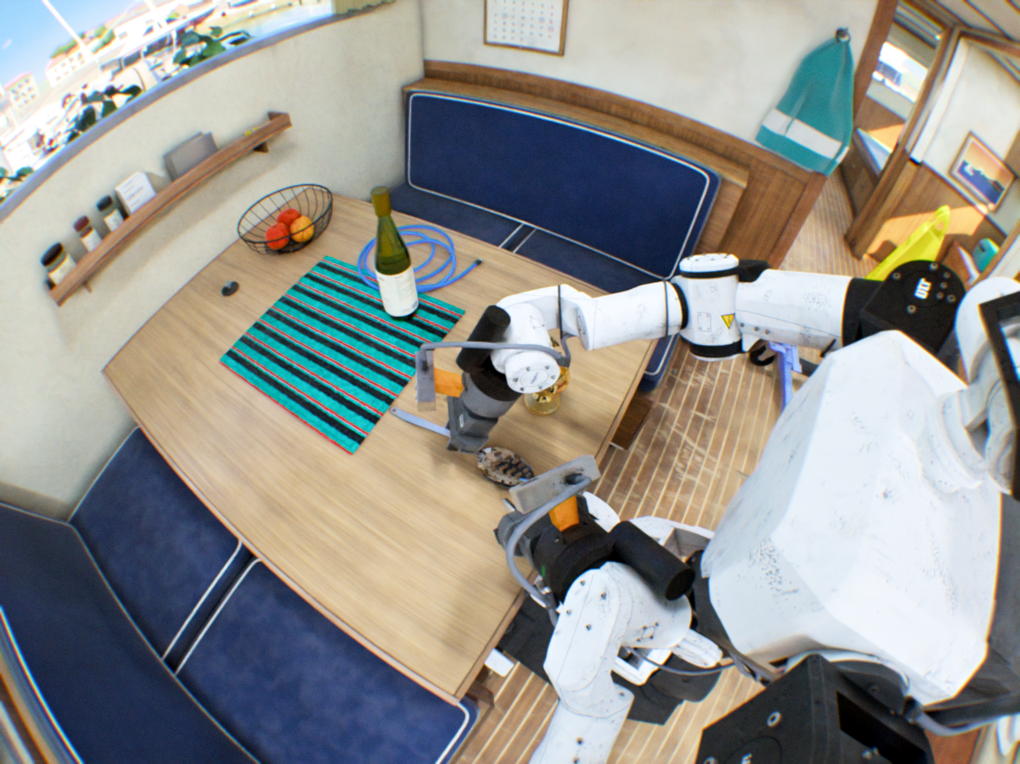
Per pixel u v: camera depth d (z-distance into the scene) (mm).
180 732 514
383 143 1472
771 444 339
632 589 329
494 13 1075
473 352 534
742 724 164
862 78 641
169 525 874
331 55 1021
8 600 383
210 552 847
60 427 782
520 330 518
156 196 740
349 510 683
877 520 159
